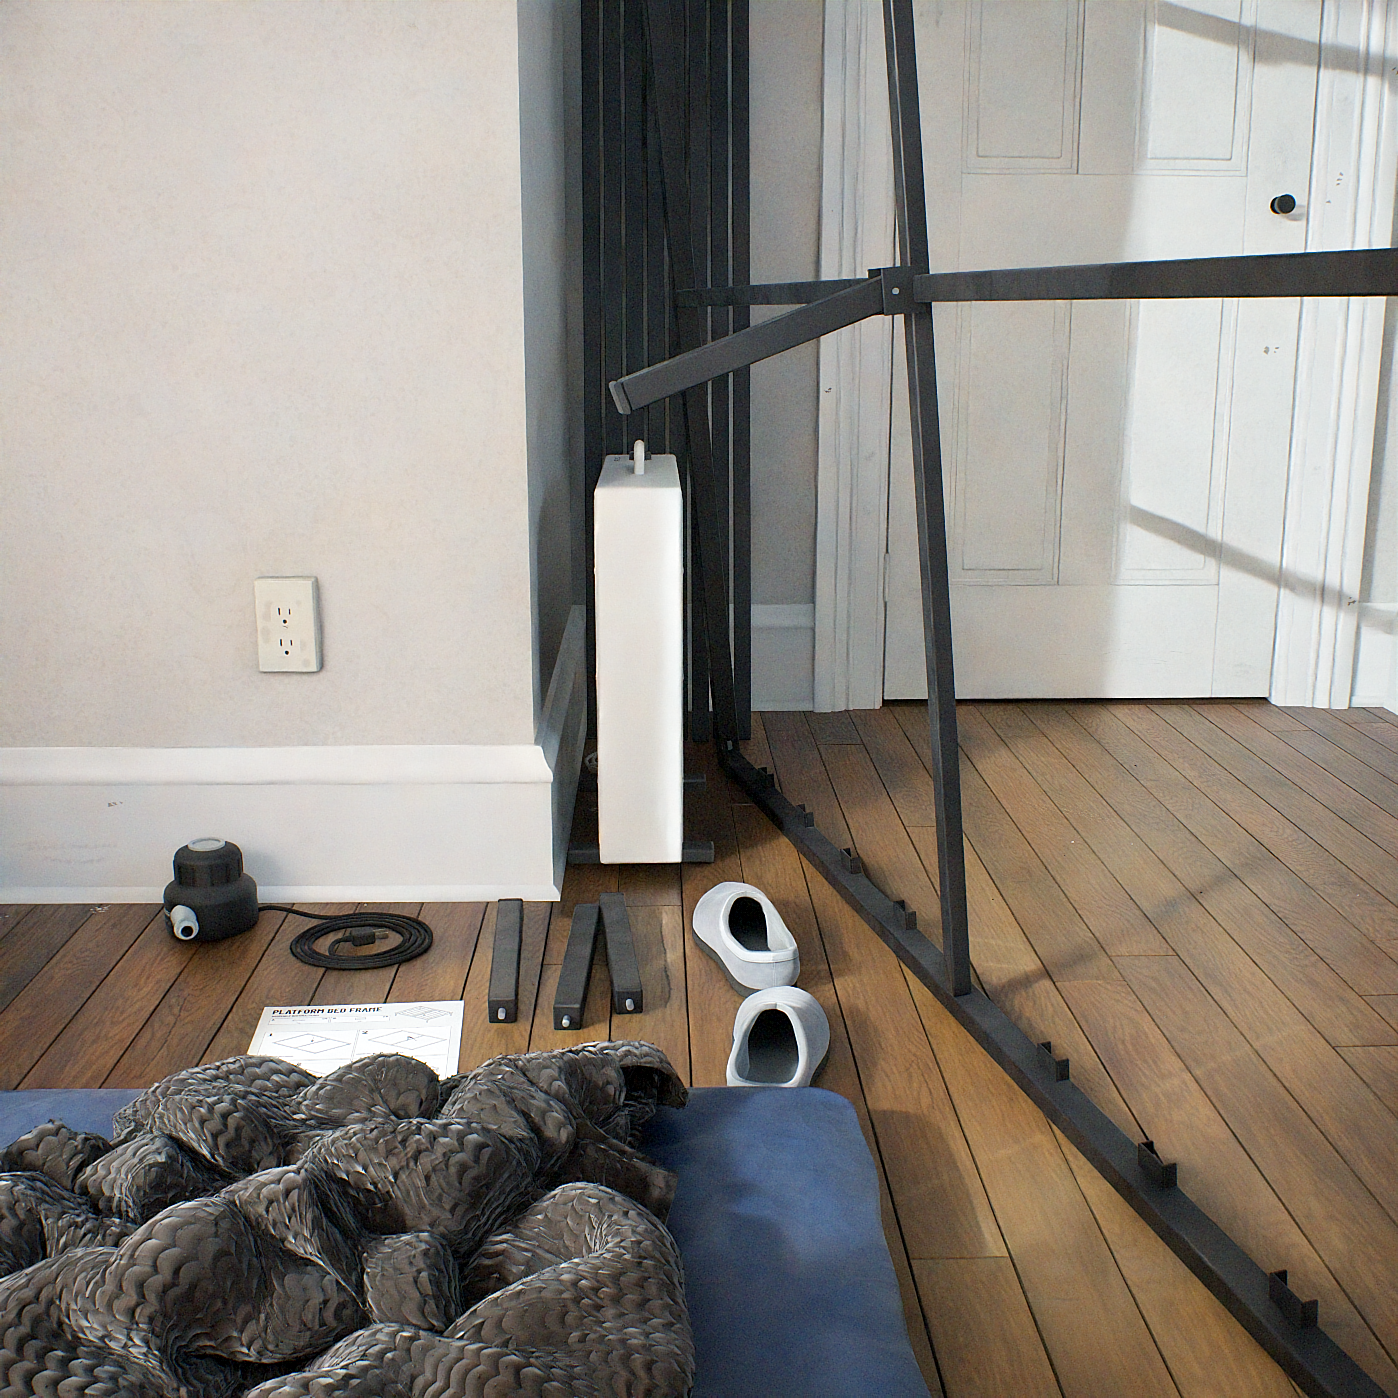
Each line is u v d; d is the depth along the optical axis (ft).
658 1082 4.454
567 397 9.572
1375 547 9.961
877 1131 4.865
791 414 9.701
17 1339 2.980
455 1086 4.174
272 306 6.290
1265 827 7.734
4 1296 3.028
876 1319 3.542
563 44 9.175
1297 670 10.072
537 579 7.015
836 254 9.338
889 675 10.110
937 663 5.305
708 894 6.425
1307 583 9.940
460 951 6.254
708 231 9.438
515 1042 5.471
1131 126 9.352
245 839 6.732
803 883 6.995
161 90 6.090
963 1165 4.667
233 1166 3.613
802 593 9.962
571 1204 3.519
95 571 6.525
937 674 5.314
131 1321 3.003
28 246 6.216
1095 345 9.649
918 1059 5.338
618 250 9.095
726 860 7.292
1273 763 8.837
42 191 6.168
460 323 6.321
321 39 6.059
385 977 6.008
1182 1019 5.628
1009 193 9.430
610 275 9.105
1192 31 9.246
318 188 6.188
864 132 9.238
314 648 6.521
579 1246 3.492
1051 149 9.391
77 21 6.024
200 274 6.256
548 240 7.865
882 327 9.534
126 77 6.076
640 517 6.680
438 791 6.698
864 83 9.169
